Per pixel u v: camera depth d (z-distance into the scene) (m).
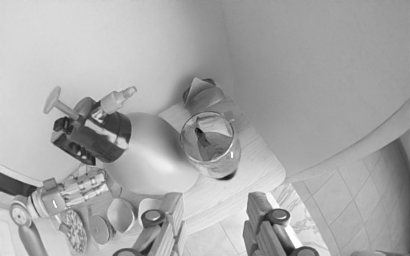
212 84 0.467
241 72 0.477
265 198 0.089
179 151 0.244
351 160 0.194
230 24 0.347
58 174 0.477
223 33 0.396
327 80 0.179
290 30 0.191
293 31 0.187
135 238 0.342
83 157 0.188
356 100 0.137
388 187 0.535
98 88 0.341
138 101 0.455
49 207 0.161
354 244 0.488
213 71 0.510
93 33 0.227
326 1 0.094
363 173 0.742
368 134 0.131
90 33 0.222
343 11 0.082
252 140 0.404
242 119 0.439
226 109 0.466
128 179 0.188
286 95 0.317
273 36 0.240
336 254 0.528
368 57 0.086
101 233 0.316
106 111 0.133
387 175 0.592
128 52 0.314
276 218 0.066
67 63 0.235
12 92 0.149
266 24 0.234
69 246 0.340
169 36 0.335
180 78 0.468
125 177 0.186
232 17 0.316
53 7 0.117
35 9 0.084
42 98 0.240
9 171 0.229
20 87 0.166
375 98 0.100
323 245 0.623
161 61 0.385
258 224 0.074
